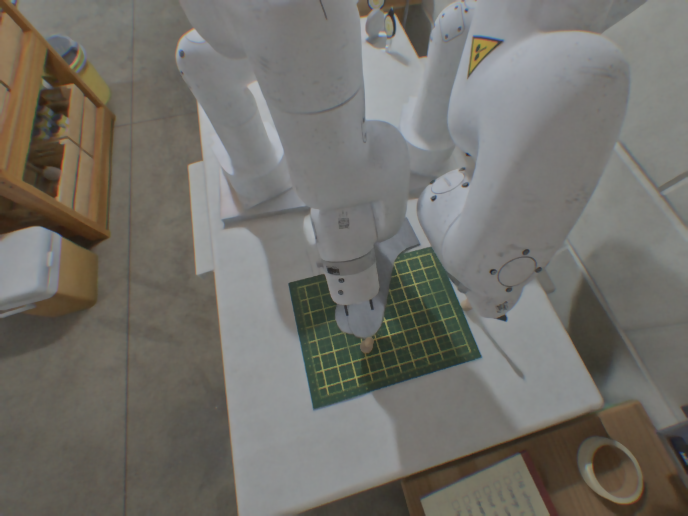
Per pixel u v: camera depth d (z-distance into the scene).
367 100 0.729
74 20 2.208
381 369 0.487
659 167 0.451
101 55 2.060
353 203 0.298
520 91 0.156
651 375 0.543
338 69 0.183
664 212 0.458
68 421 1.199
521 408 0.469
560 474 0.519
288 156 0.255
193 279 1.437
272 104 0.207
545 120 0.152
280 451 0.444
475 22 0.192
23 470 1.134
